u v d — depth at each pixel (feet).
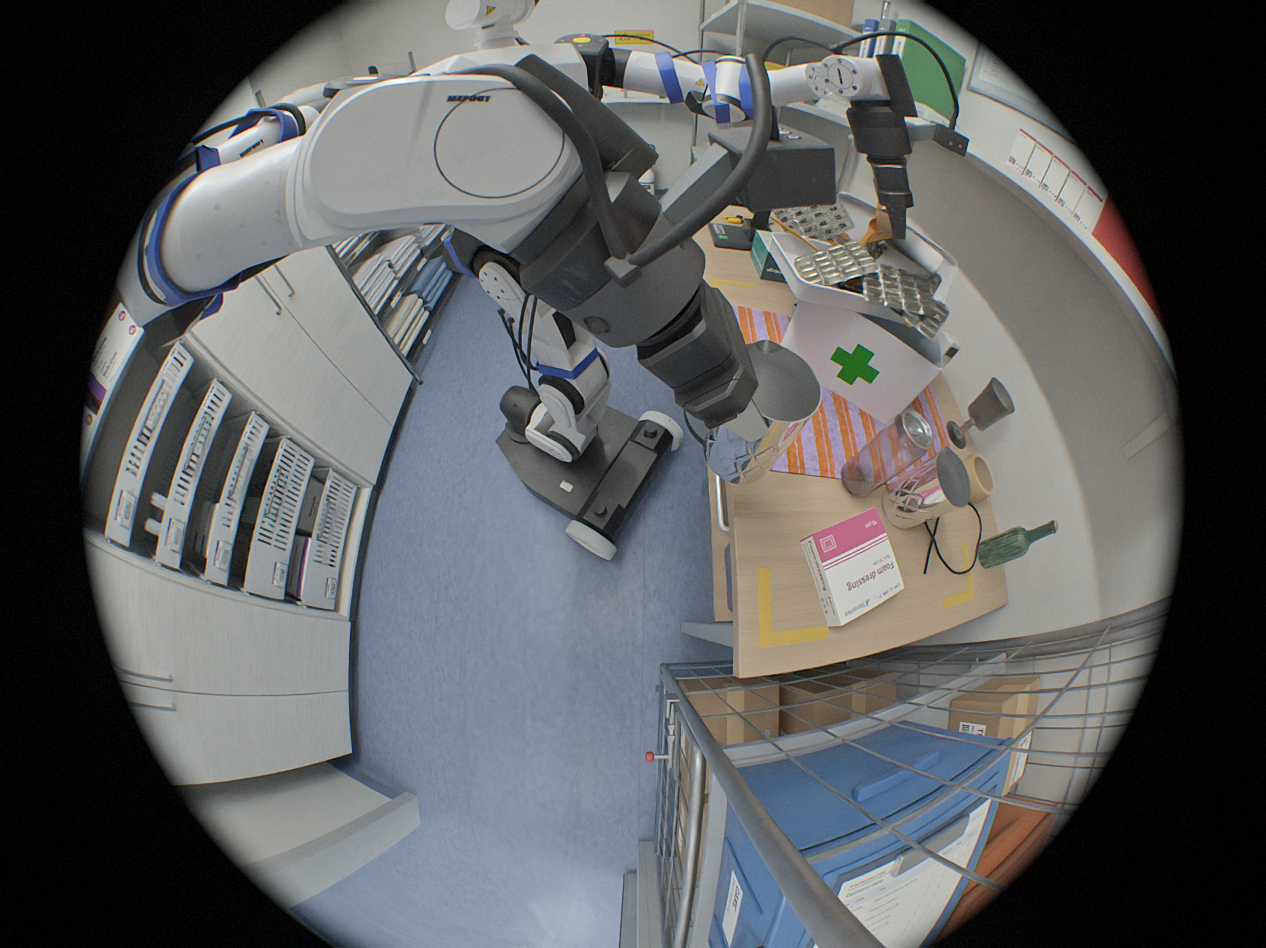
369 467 4.156
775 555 1.441
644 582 4.108
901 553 1.406
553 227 0.401
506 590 4.059
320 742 2.087
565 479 4.068
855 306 1.264
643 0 1.413
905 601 1.300
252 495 2.684
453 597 3.997
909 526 1.389
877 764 0.695
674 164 4.859
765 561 1.431
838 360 1.605
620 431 4.328
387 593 3.966
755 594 1.373
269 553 2.273
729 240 2.452
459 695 3.447
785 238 1.421
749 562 1.432
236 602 1.559
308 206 0.174
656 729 3.340
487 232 0.357
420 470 4.777
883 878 0.246
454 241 1.612
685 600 4.006
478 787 2.881
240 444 1.876
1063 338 0.678
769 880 0.401
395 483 4.690
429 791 2.742
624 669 3.668
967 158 0.687
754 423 0.807
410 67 1.846
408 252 4.488
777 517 1.514
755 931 0.285
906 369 1.336
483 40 0.432
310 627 2.627
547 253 0.425
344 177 0.171
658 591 4.060
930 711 0.975
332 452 3.336
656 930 0.994
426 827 2.419
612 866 2.394
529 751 3.183
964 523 1.446
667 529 4.382
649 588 4.077
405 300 5.004
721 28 1.606
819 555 1.308
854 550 1.307
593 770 3.100
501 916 1.674
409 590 4.005
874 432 1.692
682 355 0.619
